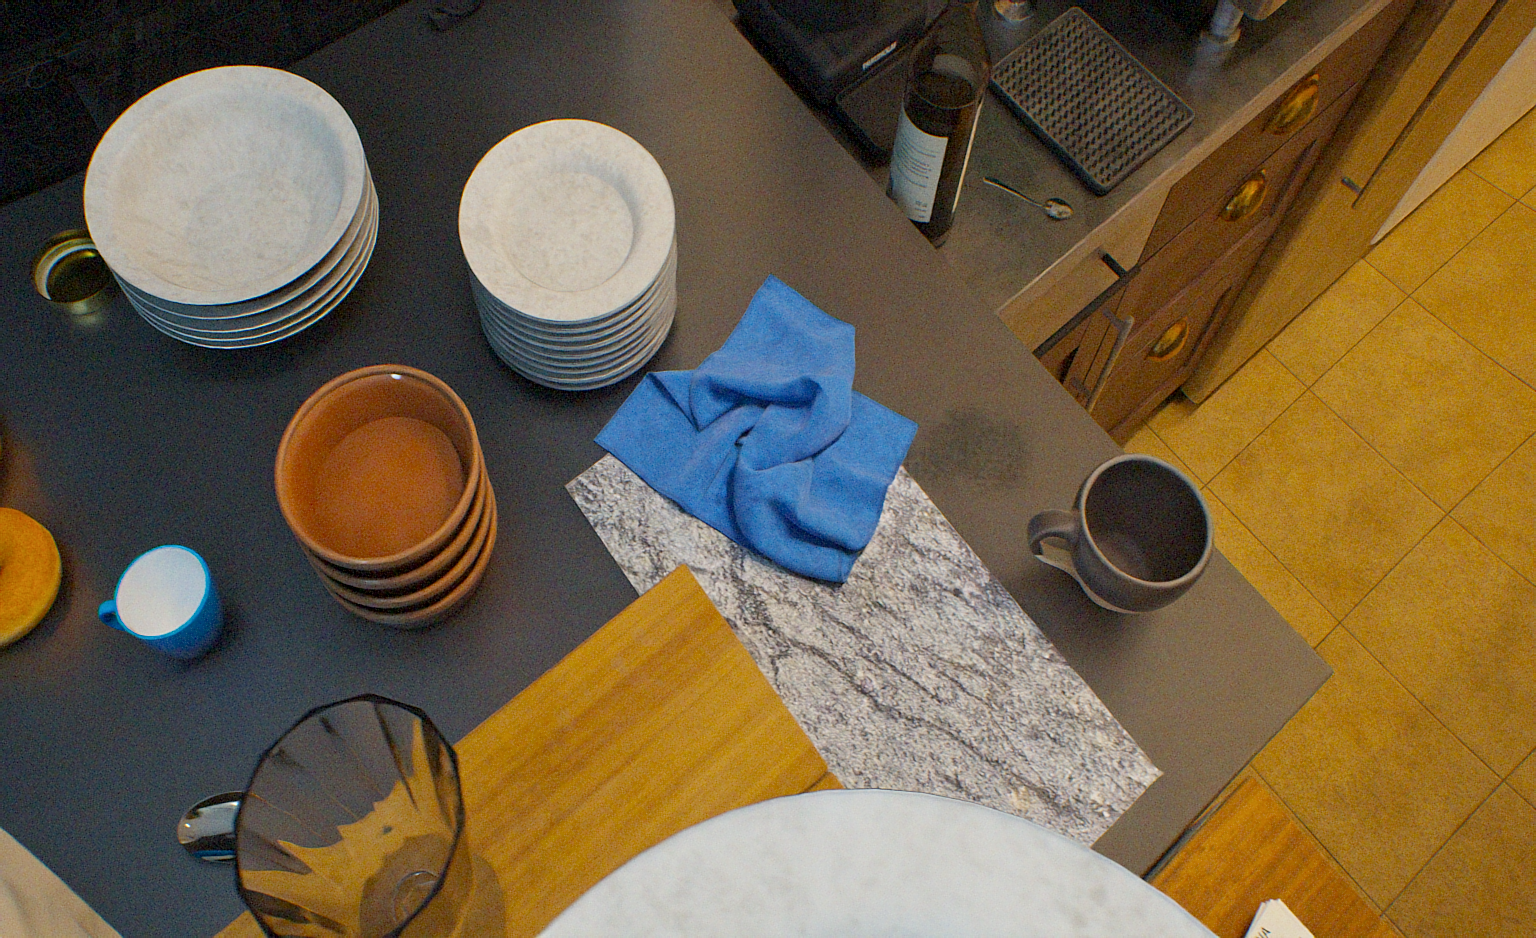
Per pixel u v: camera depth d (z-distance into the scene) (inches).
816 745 31.29
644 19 43.45
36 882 12.26
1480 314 89.67
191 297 32.96
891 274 38.56
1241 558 80.59
